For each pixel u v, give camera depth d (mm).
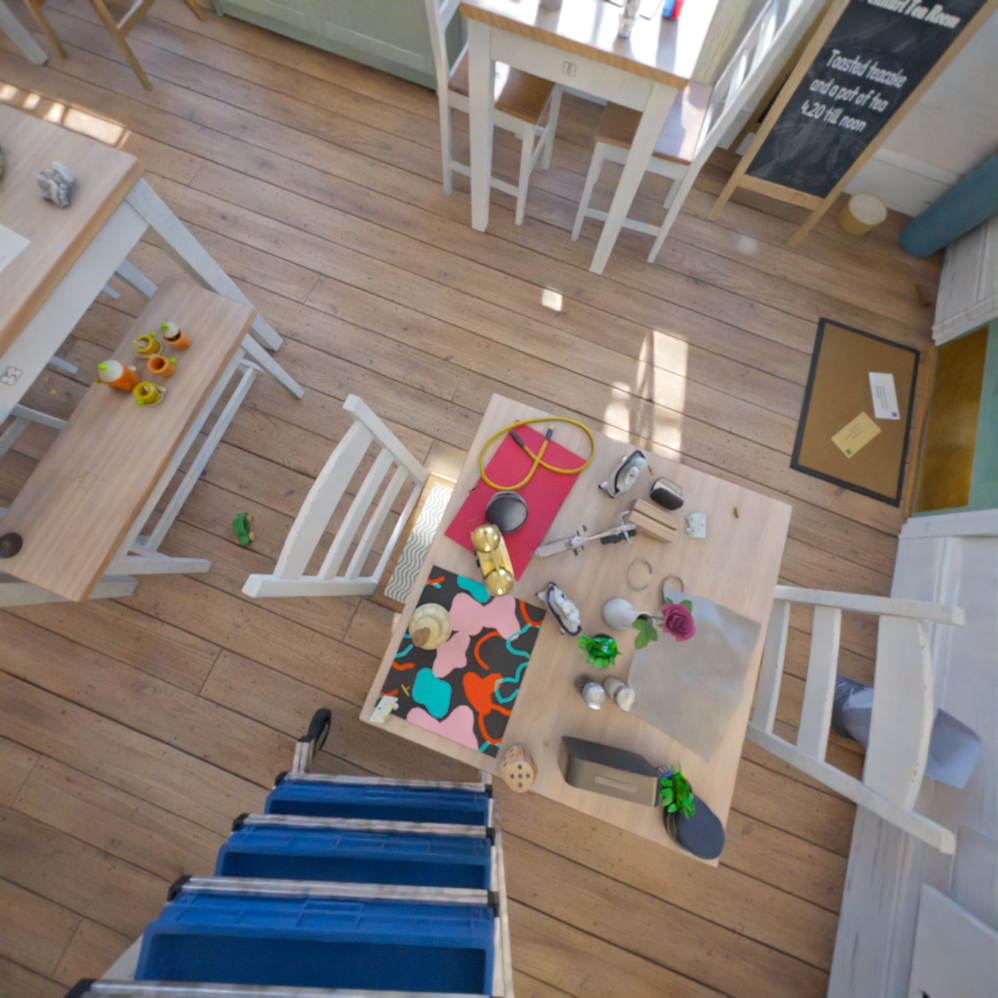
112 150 917
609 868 1299
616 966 1243
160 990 531
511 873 1283
